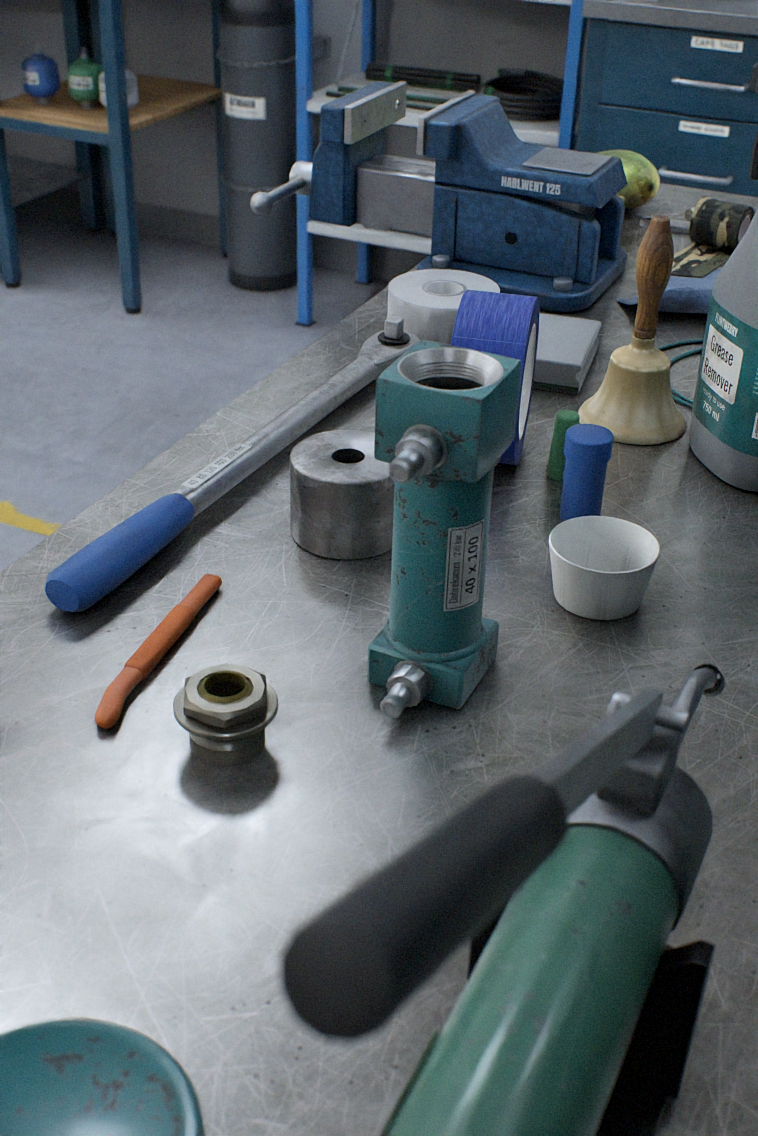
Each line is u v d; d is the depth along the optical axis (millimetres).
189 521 850
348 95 1267
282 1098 508
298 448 845
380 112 1277
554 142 3014
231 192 3626
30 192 3847
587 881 459
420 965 229
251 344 3420
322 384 1010
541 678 739
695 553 857
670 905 474
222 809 643
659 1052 497
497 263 1247
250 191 3582
